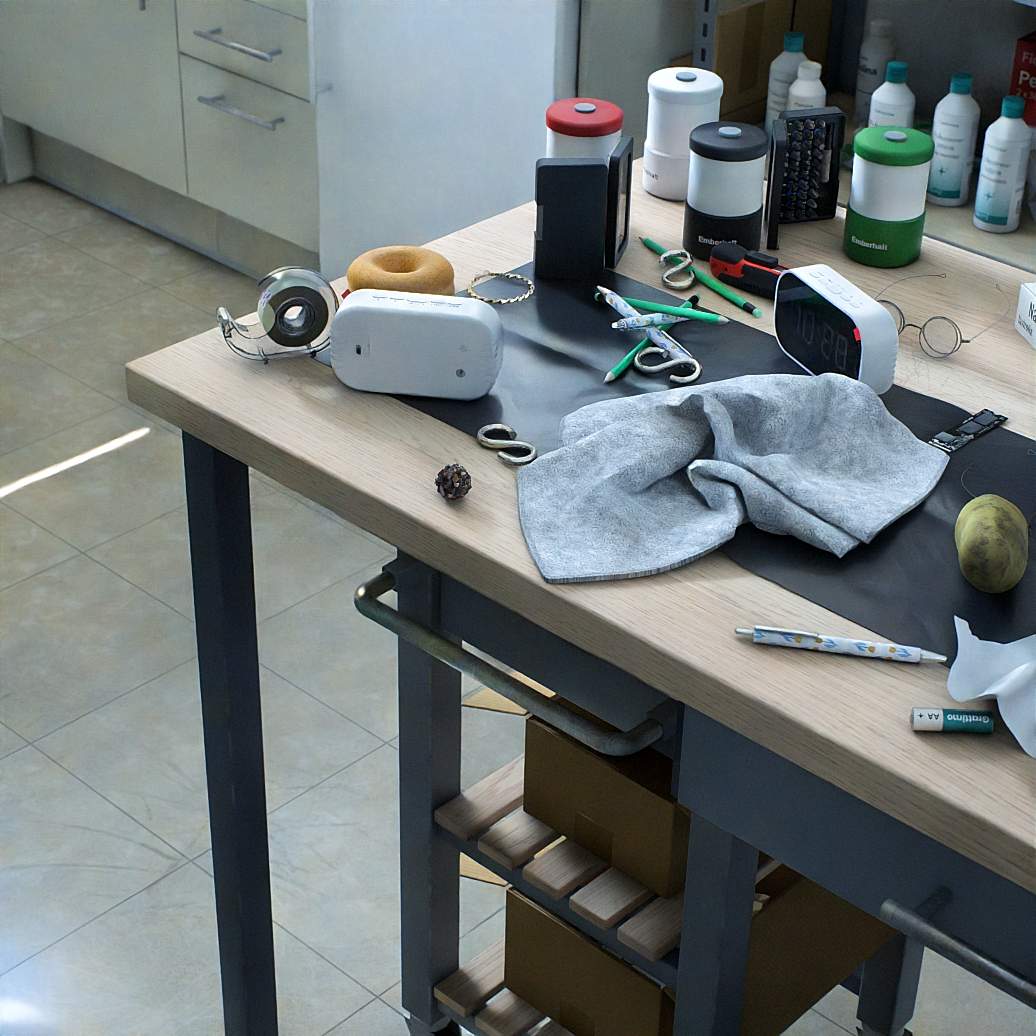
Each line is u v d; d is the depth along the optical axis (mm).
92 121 4025
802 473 1534
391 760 2705
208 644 1831
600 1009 2002
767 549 1475
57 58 4027
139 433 3431
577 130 1879
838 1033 2307
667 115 1974
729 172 1845
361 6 3308
